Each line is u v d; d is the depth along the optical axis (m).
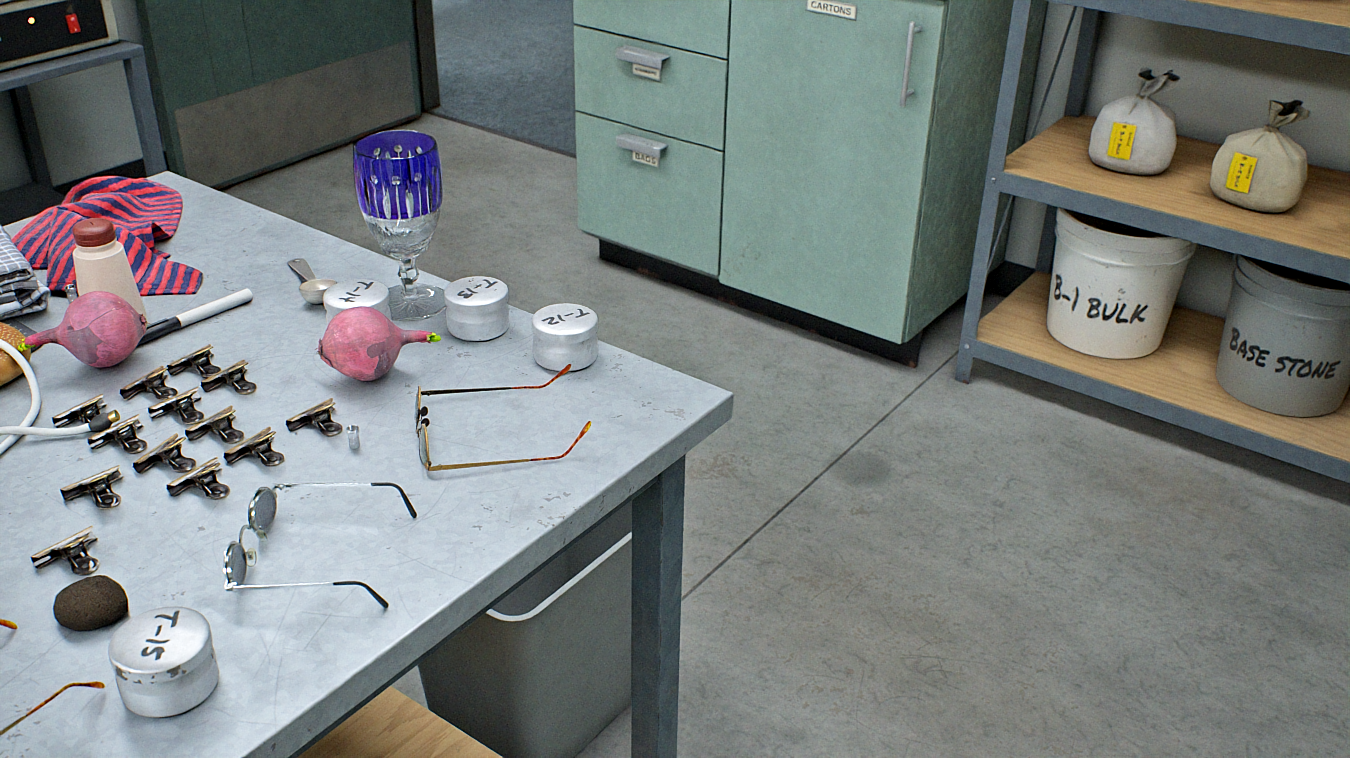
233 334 1.292
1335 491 2.560
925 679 2.086
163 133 3.592
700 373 2.916
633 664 1.391
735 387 2.866
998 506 2.497
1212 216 2.442
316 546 1.003
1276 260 2.366
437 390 1.186
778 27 2.689
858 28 2.577
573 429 1.152
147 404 1.176
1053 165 2.657
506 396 1.199
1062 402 2.834
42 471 1.083
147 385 1.184
